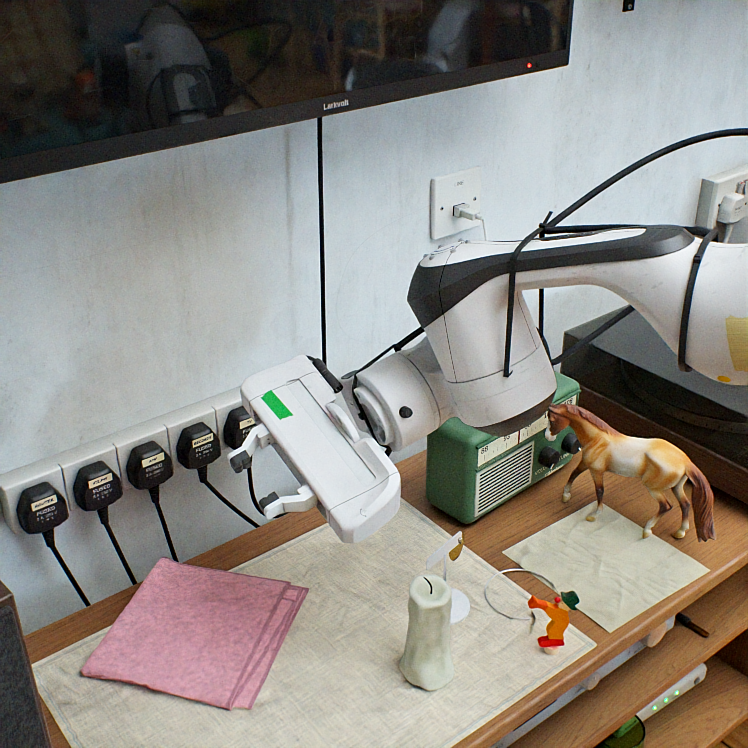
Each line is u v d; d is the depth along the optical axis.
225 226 1.106
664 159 1.581
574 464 1.347
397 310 1.331
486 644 1.051
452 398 0.932
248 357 1.200
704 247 0.750
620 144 1.495
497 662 1.028
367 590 1.128
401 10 1.027
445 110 1.246
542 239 0.837
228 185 1.088
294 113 0.994
